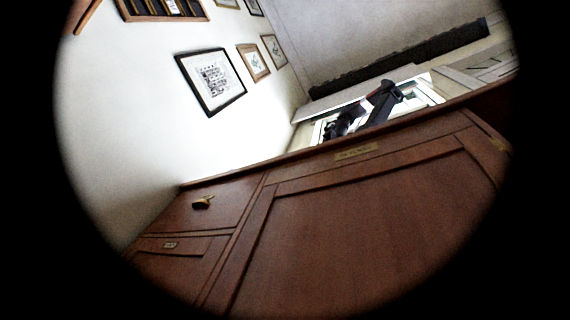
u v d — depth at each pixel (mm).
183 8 1292
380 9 2657
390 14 2646
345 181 452
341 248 311
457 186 304
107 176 610
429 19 2541
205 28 1466
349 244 311
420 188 342
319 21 2896
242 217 493
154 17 1040
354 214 363
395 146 476
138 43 916
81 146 567
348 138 579
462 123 422
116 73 771
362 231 322
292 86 2753
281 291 280
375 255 273
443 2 2429
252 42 2126
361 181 436
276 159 665
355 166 481
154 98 898
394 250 266
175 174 849
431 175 355
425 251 240
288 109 2305
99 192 565
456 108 479
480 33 2045
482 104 459
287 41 3077
